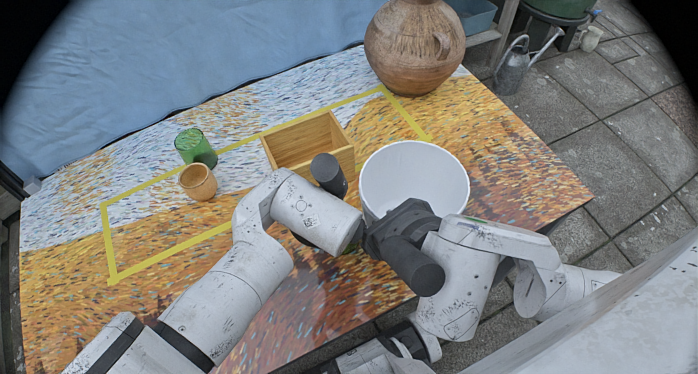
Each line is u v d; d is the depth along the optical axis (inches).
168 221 30.50
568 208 29.28
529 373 2.24
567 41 79.09
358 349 27.72
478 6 71.63
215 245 29.16
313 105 36.24
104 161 34.46
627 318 2.28
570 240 58.08
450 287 12.20
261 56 36.40
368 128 34.37
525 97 74.46
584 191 30.02
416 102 35.79
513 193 30.19
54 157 33.27
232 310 11.54
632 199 61.36
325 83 37.78
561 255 56.90
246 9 31.30
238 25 32.58
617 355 2.05
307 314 26.12
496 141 32.98
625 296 2.54
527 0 69.03
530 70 78.87
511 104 73.47
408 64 30.08
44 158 32.51
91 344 7.77
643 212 59.98
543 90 75.49
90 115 32.02
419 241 14.48
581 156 66.37
